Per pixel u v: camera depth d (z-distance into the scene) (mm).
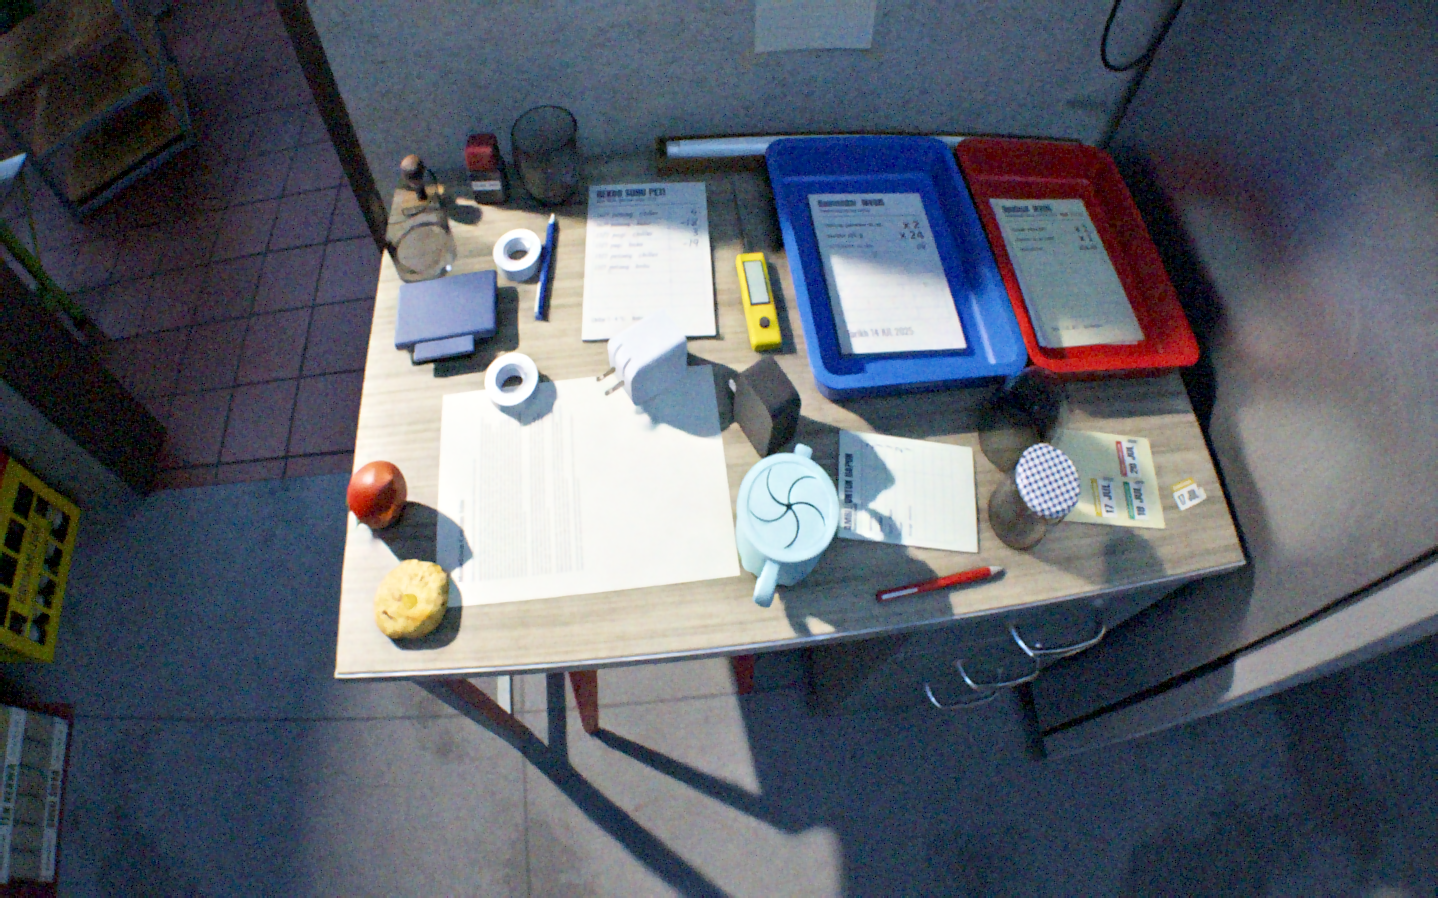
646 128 886
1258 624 691
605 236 827
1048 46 809
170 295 1742
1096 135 936
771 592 593
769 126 902
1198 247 756
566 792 1279
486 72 784
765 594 594
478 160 792
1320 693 1350
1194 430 749
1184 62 727
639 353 692
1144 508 703
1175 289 809
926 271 808
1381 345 507
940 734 1335
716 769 1305
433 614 626
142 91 1760
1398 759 1272
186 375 1634
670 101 855
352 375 1640
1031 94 874
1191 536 693
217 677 1329
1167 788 1279
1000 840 1249
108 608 1372
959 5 761
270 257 1794
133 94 1747
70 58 2182
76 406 1237
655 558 674
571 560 670
